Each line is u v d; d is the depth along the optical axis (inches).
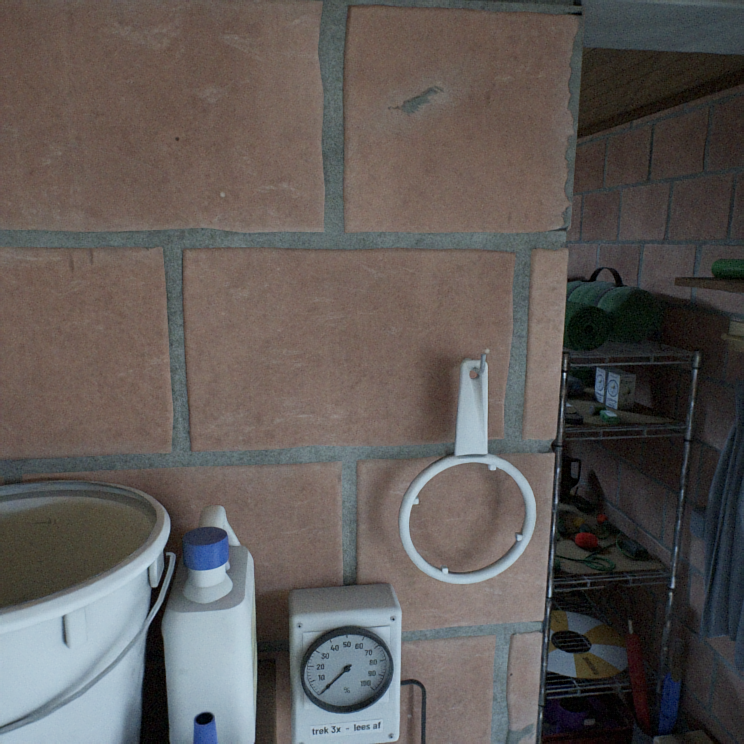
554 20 21.77
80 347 22.02
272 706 22.59
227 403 23.03
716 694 75.18
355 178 22.02
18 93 20.19
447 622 26.04
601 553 86.70
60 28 19.97
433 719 26.99
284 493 24.02
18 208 20.87
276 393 23.19
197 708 19.10
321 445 23.93
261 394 23.12
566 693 90.92
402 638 26.03
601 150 98.20
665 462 84.07
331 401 23.52
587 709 86.26
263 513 24.08
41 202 20.92
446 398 24.09
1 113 20.24
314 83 21.26
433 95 21.78
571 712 85.74
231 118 21.15
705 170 74.89
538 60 21.97
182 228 21.75
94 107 20.55
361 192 22.15
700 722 78.20
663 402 84.09
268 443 23.53
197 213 21.62
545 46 21.91
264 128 21.34
